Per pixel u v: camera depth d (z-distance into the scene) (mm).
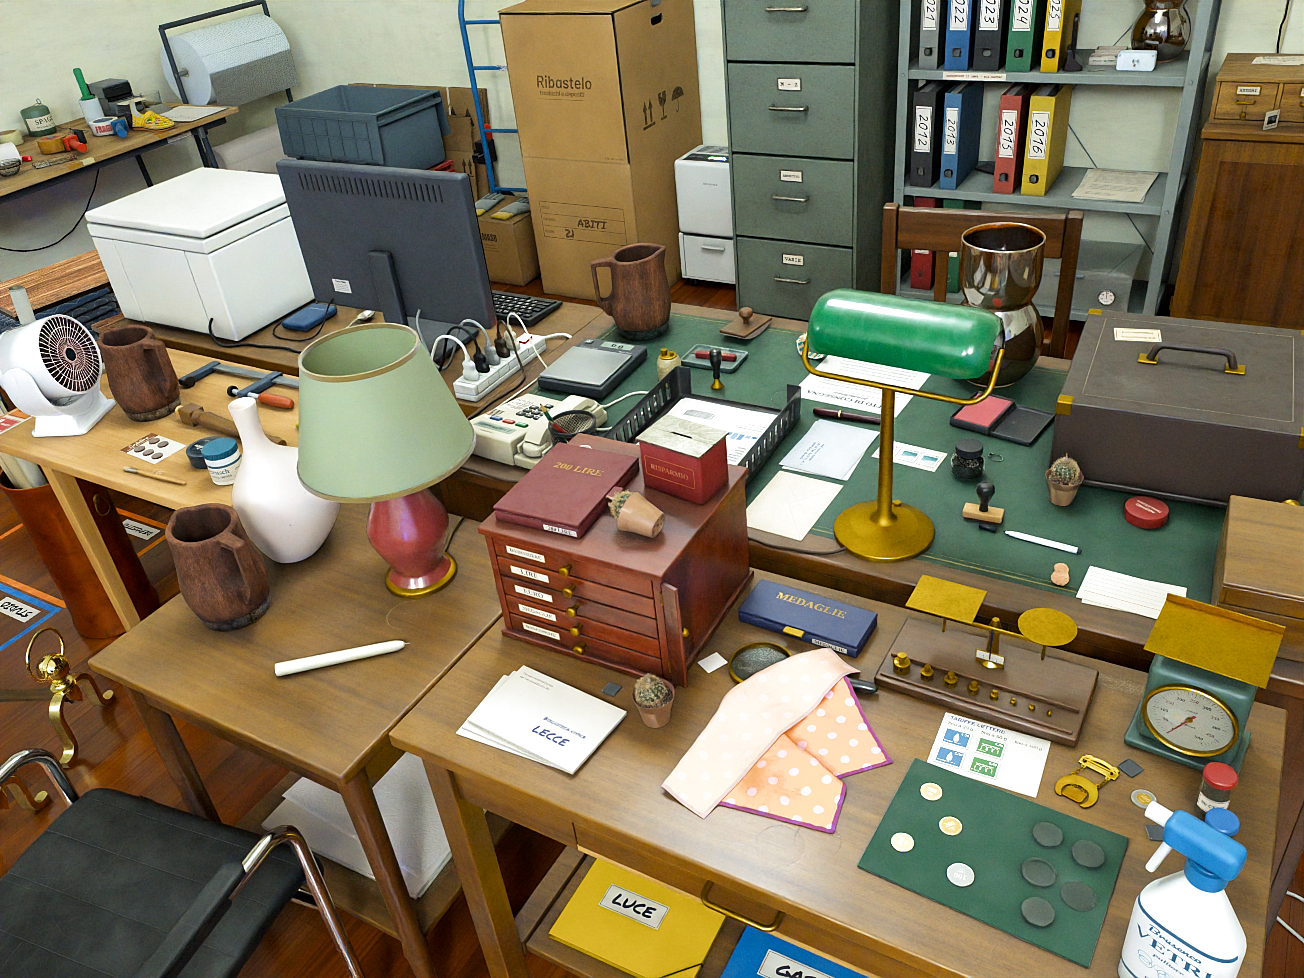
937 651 1368
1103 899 1067
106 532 2659
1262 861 1090
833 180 3486
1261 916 1040
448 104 4813
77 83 4595
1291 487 1482
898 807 1185
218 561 1592
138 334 2199
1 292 3230
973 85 3504
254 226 2464
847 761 1249
